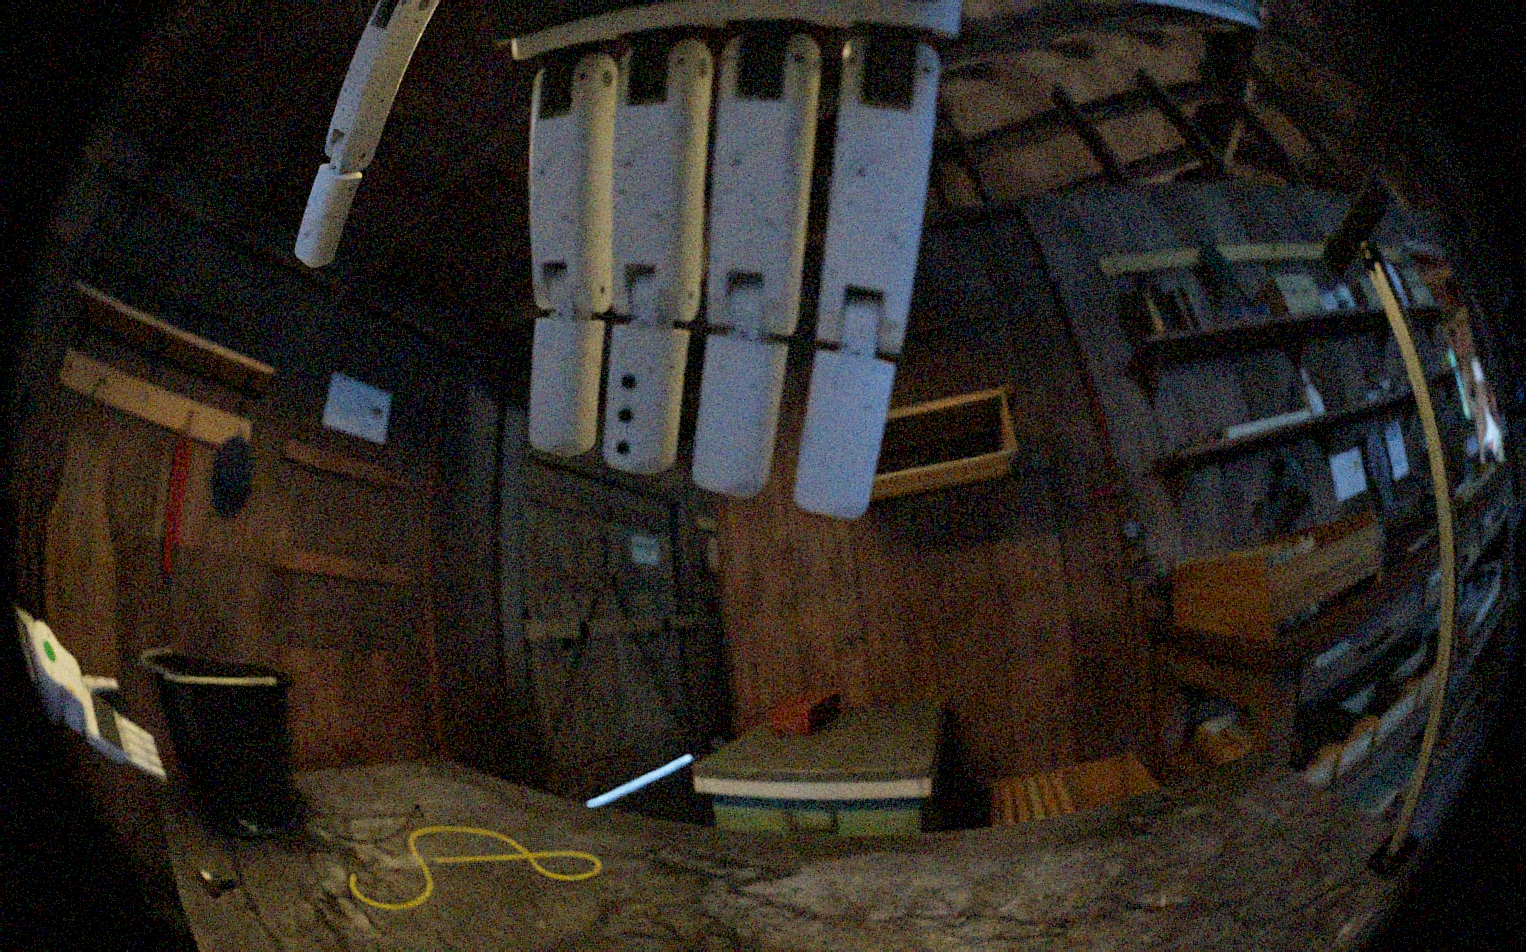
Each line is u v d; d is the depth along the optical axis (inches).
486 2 31.64
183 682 9.30
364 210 49.62
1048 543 49.23
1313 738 16.99
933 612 52.51
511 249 71.57
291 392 45.44
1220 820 11.71
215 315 31.15
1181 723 35.02
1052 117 72.99
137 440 19.40
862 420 3.31
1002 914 12.92
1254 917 4.27
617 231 3.19
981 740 46.96
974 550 52.29
